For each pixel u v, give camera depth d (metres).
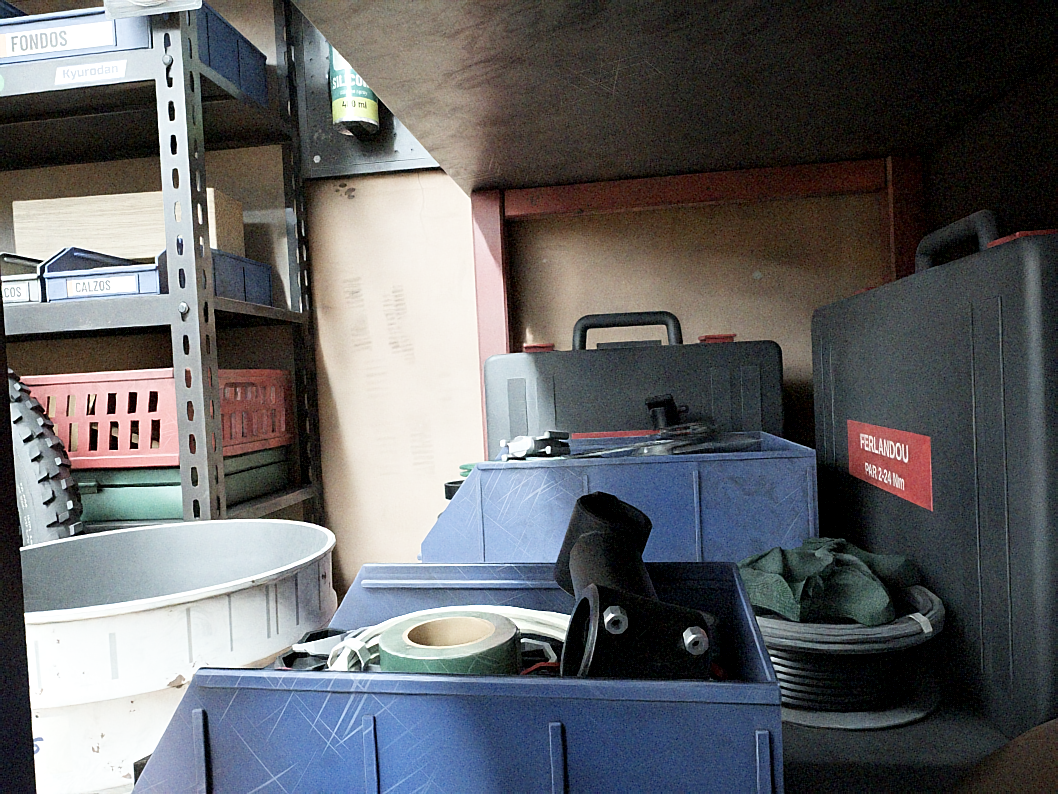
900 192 0.973
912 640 0.446
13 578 0.198
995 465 0.419
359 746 0.252
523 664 0.346
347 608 0.407
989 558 0.431
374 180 1.141
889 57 0.662
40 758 0.491
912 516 0.552
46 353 1.220
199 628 0.526
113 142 1.138
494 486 0.655
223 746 0.261
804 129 0.852
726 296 1.077
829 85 0.721
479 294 1.052
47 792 0.490
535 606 0.387
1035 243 0.381
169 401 0.865
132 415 0.873
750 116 0.799
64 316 0.872
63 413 0.887
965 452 0.456
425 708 0.247
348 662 0.313
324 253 1.156
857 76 0.702
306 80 1.132
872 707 0.465
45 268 0.880
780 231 1.064
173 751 0.265
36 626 0.488
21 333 0.880
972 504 0.450
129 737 0.504
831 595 0.467
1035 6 0.579
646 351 0.891
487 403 0.906
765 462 0.631
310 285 1.152
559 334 1.111
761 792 0.226
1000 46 0.650
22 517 0.779
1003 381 0.408
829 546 0.523
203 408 0.849
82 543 0.753
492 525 0.656
